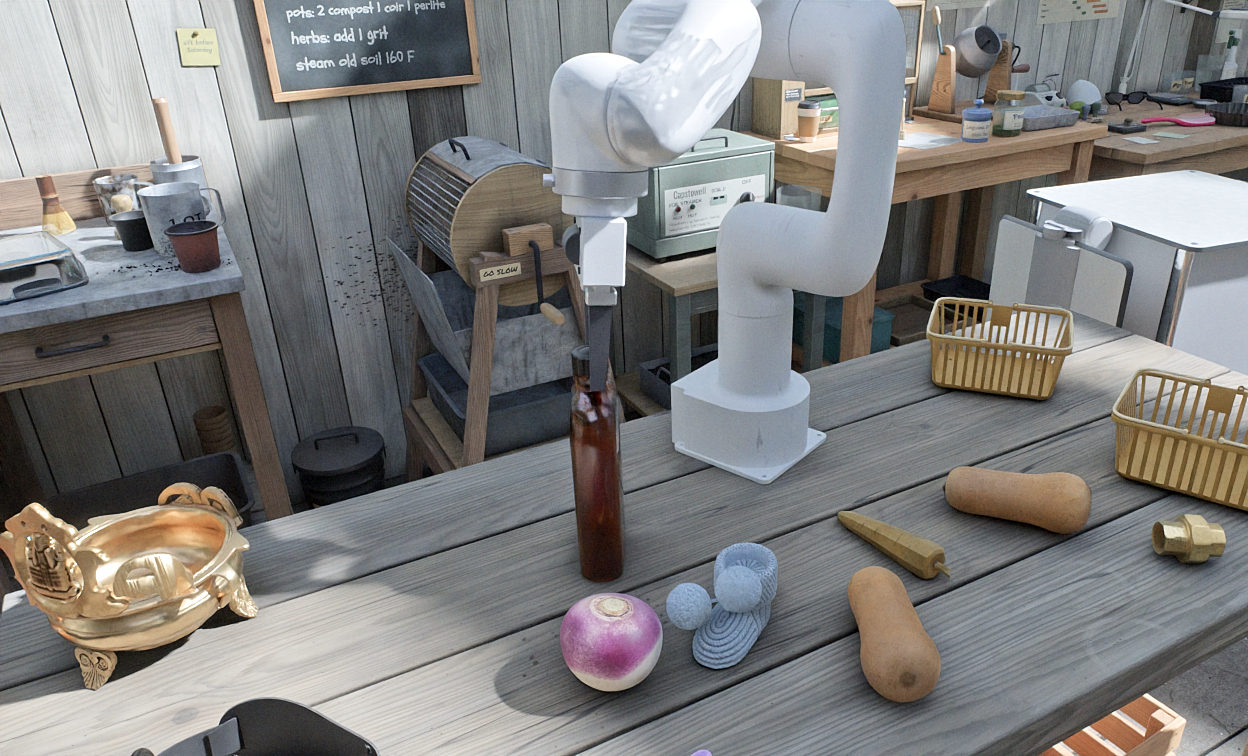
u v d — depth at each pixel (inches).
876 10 30.63
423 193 82.31
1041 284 68.80
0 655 30.33
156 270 64.39
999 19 120.60
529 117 95.21
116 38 75.87
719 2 27.22
